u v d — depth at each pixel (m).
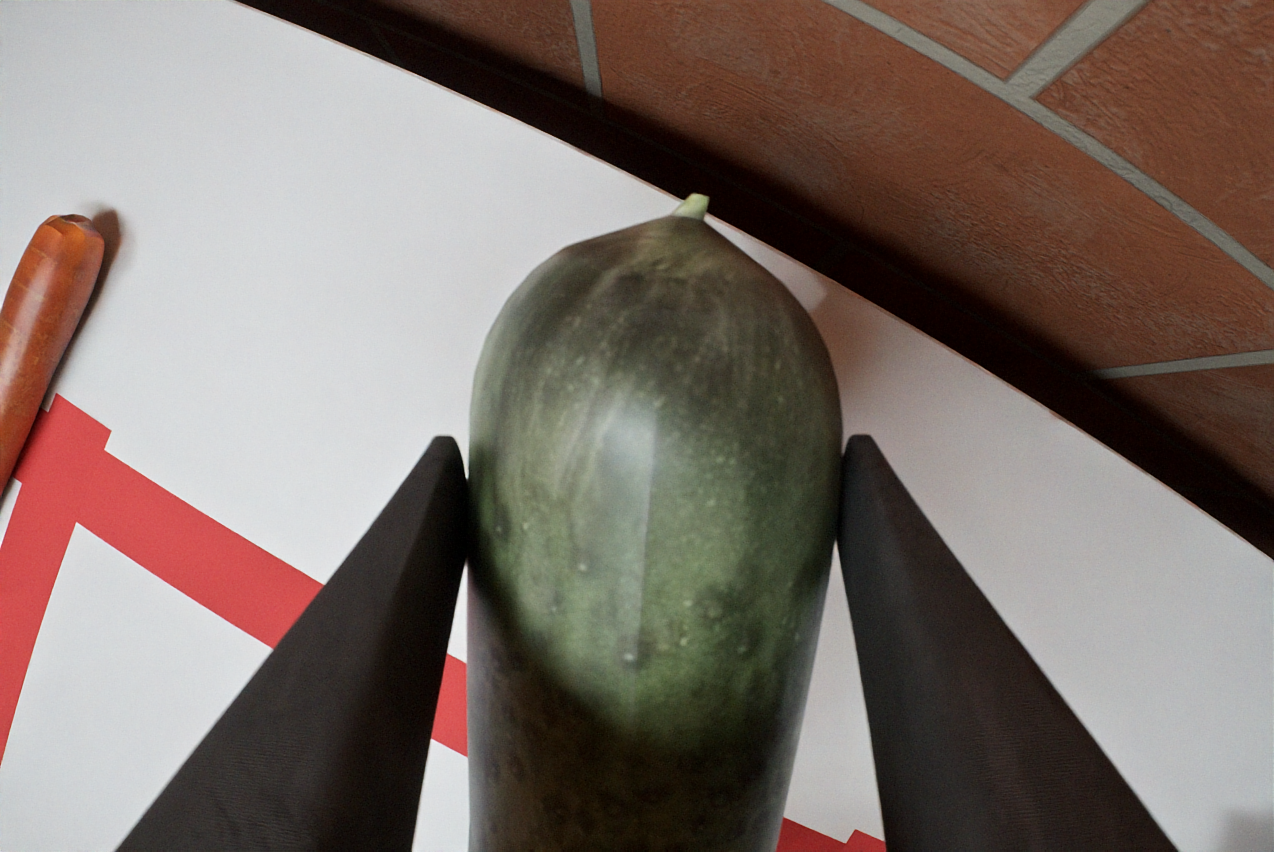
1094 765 0.067
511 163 0.237
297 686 0.076
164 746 0.247
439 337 0.240
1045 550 0.242
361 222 0.238
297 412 0.241
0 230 0.238
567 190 0.237
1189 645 0.244
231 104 0.236
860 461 0.105
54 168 0.237
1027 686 0.074
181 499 0.242
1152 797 0.247
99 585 0.244
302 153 0.237
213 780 0.067
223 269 0.239
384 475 0.242
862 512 0.101
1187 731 0.246
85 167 0.237
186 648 0.245
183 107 0.236
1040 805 0.064
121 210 0.238
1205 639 0.244
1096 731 0.245
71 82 0.235
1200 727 0.246
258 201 0.238
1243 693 0.245
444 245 0.238
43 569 0.244
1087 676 0.244
